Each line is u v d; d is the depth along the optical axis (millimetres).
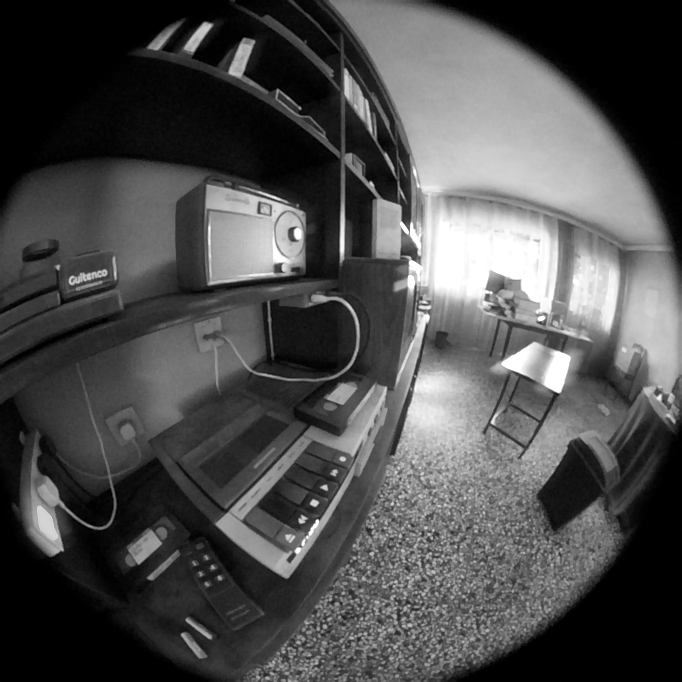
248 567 187
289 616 116
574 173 578
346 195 640
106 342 112
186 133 181
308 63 169
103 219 183
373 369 644
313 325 564
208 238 226
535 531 446
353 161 480
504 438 1192
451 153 1404
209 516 181
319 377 540
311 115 345
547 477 728
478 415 1502
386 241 575
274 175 451
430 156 1592
